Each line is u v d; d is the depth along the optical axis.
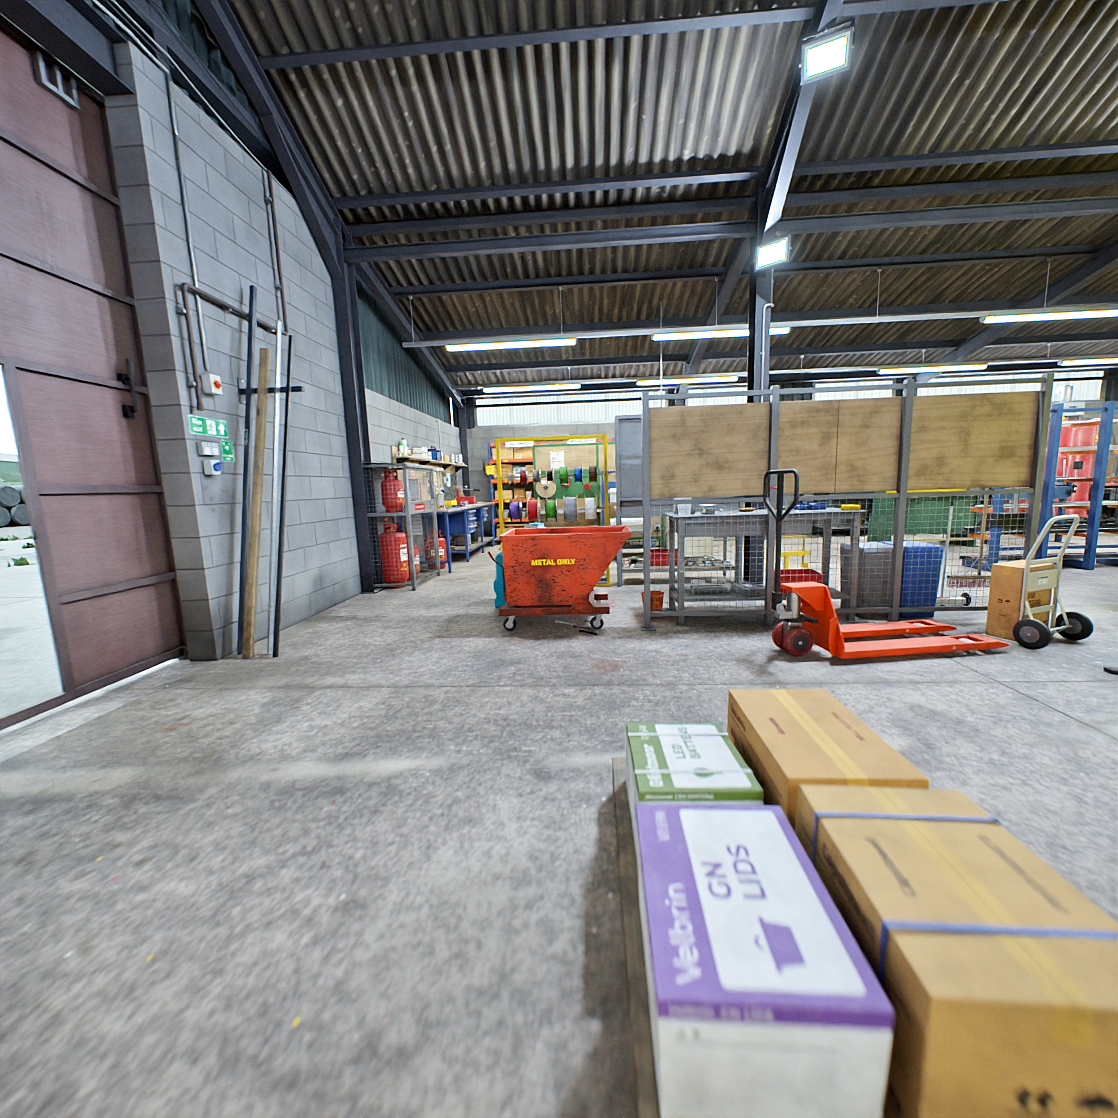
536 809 1.796
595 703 2.653
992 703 2.497
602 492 7.494
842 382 9.980
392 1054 1.029
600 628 4.005
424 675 3.141
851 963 0.777
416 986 1.168
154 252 3.164
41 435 2.756
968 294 7.239
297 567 4.554
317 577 4.880
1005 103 4.446
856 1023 0.713
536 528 4.469
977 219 4.936
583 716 2.508
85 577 2.975
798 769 1.233
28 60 2.737
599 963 1.209
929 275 6.776
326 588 5.039
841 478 3.771
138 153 3.080
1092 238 6.051
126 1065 1.025
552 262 6.291
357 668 3.307
